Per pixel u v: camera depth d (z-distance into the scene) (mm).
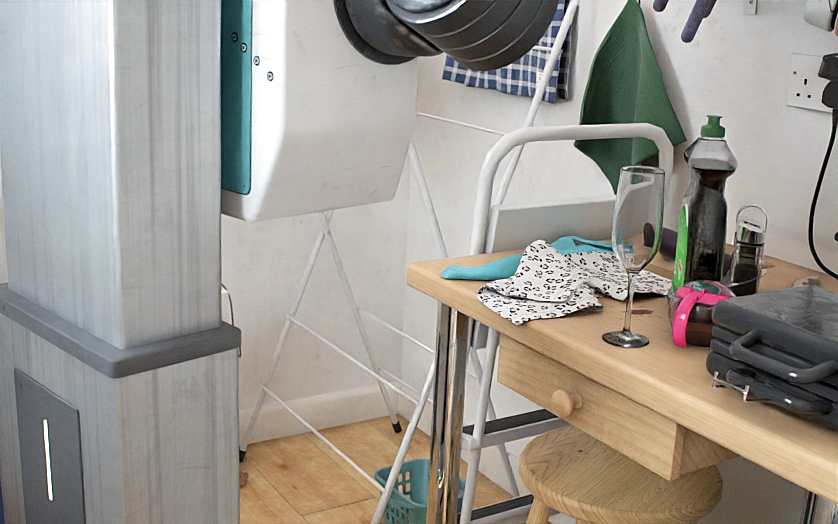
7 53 861
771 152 1692
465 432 1813
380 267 2725
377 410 2825
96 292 811
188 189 807
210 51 793
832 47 1565
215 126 812
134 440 805
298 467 2521
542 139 1640
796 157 1649
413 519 2130
